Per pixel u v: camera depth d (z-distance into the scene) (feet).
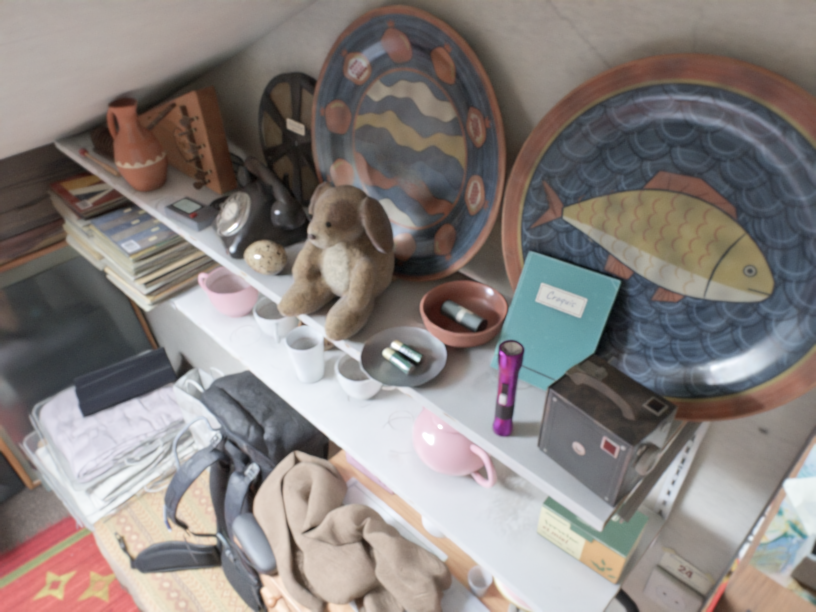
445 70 2.570
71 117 3.878
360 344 2.749
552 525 2.798
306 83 3.287
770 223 1.900
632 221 2.221
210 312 4.349
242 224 3.260
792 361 1.924
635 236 2.232
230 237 3.297
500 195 2.501
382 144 3.011
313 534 3.901
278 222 3.158
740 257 1.998
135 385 7.208
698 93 1.877
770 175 1.851
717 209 2.002
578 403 1.984
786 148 1.769
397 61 2.759
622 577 2.740
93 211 4.637
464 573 4.043
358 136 3.109
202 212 3.617
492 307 2.769
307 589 3.959
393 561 3.726
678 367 2.249
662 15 1.907
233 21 2.728
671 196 2.094
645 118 2.050
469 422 2.372
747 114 1.806
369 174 3.145
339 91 3.039
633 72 1.975
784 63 1.736
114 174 4.165
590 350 2.368
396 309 2.937
